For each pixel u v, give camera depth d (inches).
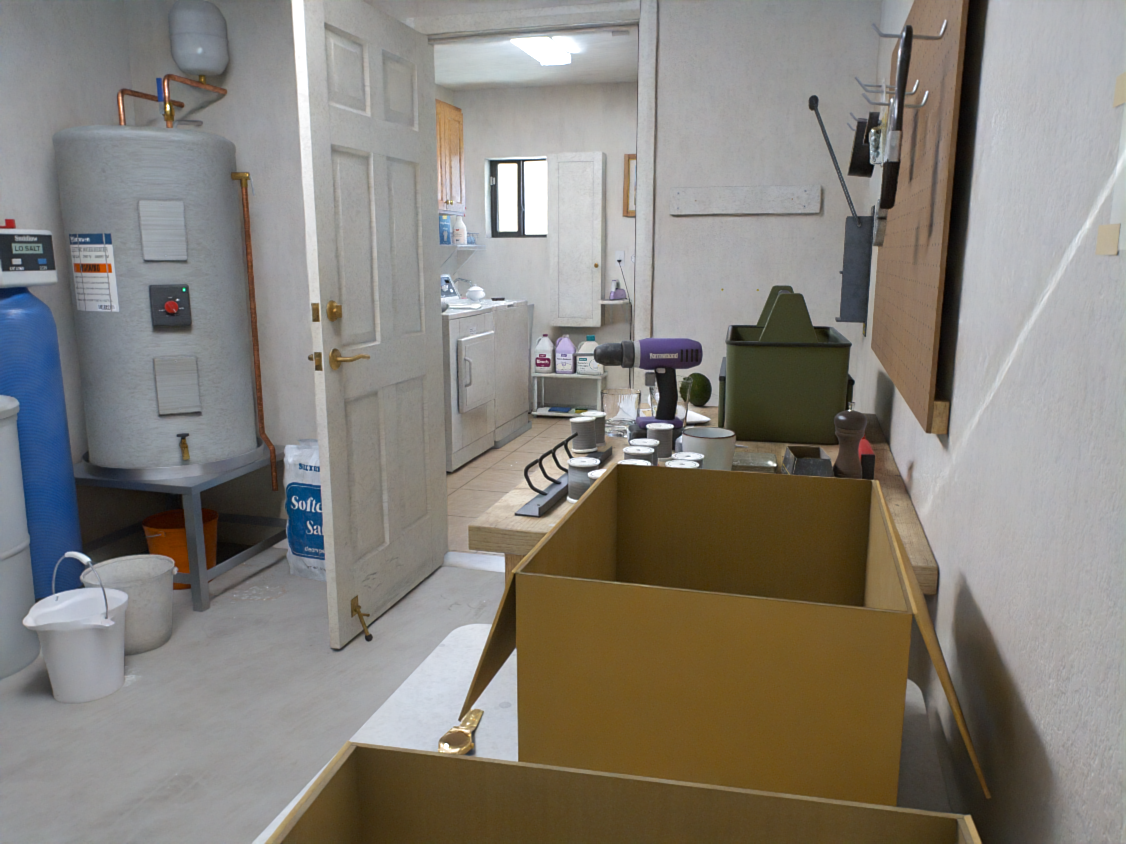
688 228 117.50
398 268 117.31
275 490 132.53
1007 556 28.72
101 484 120.19
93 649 94.81
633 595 26.14
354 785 17.58
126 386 117.61
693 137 115.04
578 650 26.99
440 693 39.71
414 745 35.53
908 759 34.53
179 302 116.14
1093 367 21.24
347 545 108.01
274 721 91.91
